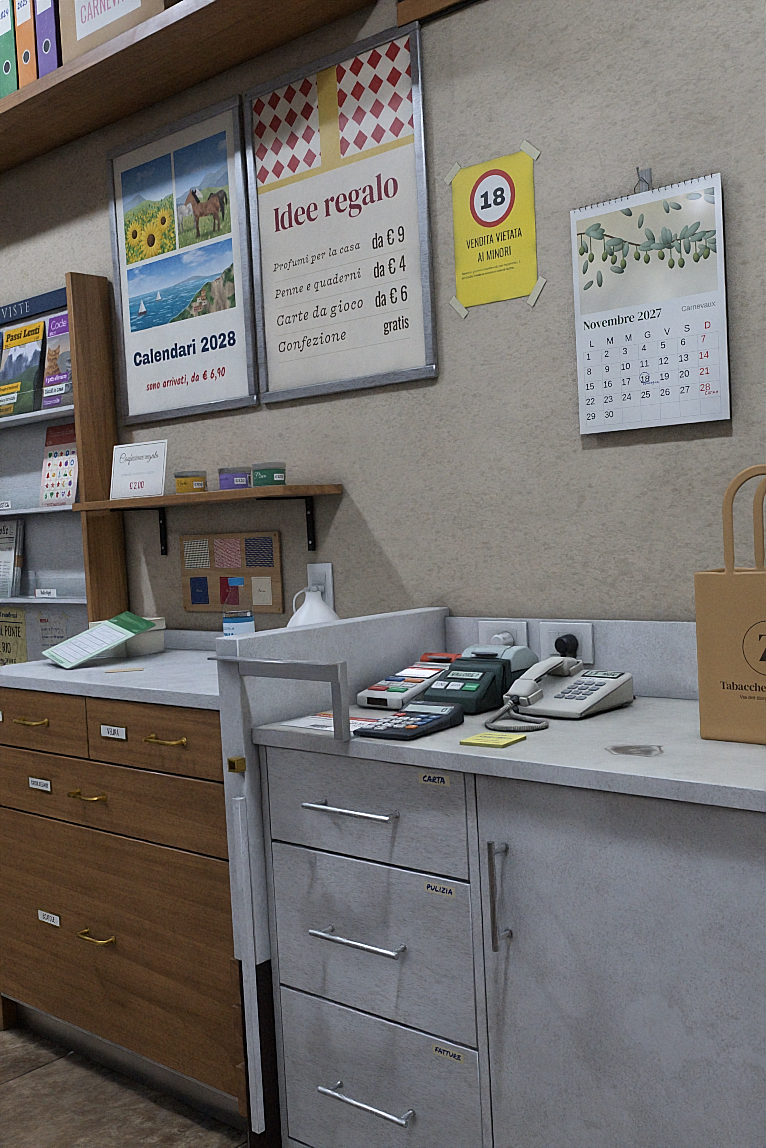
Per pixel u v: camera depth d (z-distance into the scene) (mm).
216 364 2865
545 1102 1660
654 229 2041
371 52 2460
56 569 3383
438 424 2420
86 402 3084
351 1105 1874
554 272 2205
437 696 2059
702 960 1477
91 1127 2344
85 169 3183
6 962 2756
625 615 2156
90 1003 2524
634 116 2071
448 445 2406
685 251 2005
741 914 1437
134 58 2672
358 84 2490
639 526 2123
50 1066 2625
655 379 2061
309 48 2589
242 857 1996
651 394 2069
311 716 2077
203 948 2243
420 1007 1809
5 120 3024
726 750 1623
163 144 2941
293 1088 2025
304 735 1921
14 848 2693
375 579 2571
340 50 2510
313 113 2585
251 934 2010
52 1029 2750
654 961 1524
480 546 2370
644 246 2057
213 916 2215
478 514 2367
